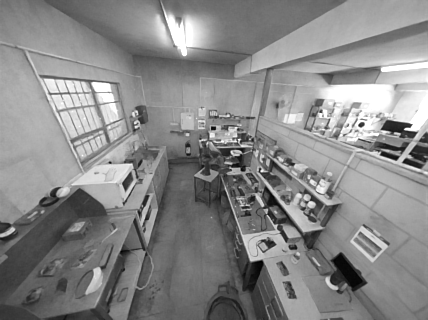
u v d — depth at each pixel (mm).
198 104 3761
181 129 3990
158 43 2175
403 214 783
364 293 980
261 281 1278
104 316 1014
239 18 1301
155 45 2287
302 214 1356
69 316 1320
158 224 2404
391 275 839
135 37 1971
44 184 1171
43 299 922
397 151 3399
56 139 1287
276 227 1601
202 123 4019
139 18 1416
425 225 709
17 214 986
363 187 963
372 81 3202
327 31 1127
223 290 1653
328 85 4183
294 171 1400
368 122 5129
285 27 1419
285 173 1777
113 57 2295
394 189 816
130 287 1534
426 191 703
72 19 1510
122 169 1667
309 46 1301
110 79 2188
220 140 4096
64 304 906
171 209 2718
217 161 2195
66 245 1235
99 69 1931
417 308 744
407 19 713
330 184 1196
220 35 1720
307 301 978
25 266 1013
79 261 1127
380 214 880
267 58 2012
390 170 820
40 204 1077
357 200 1003
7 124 949
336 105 4234
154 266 1836
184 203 2881
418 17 679
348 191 1058
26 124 1058
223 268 1859
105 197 1497
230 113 4034
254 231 1536
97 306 947
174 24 1501
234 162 4334
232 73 3563
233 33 1639
